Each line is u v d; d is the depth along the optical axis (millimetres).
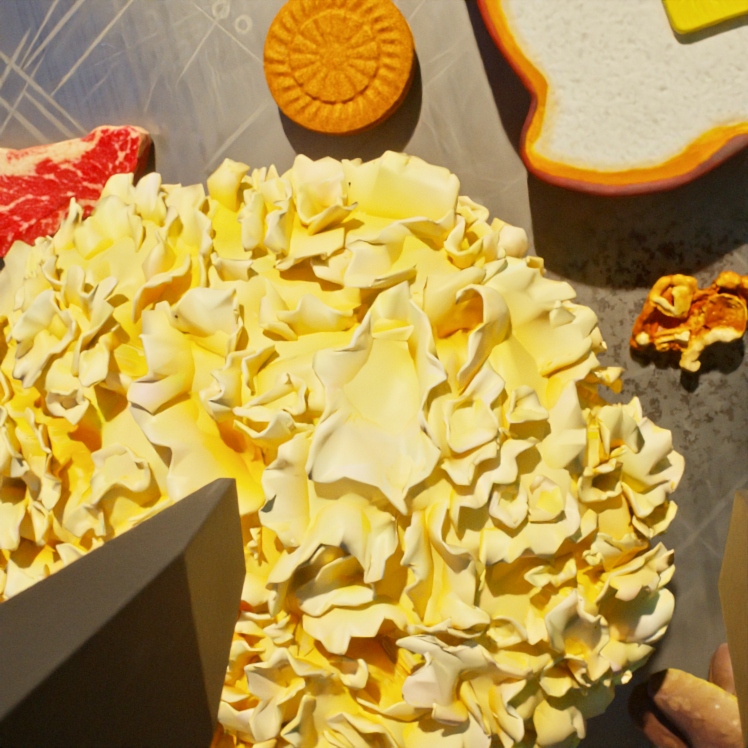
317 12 250
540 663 202
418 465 182
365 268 190
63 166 282
